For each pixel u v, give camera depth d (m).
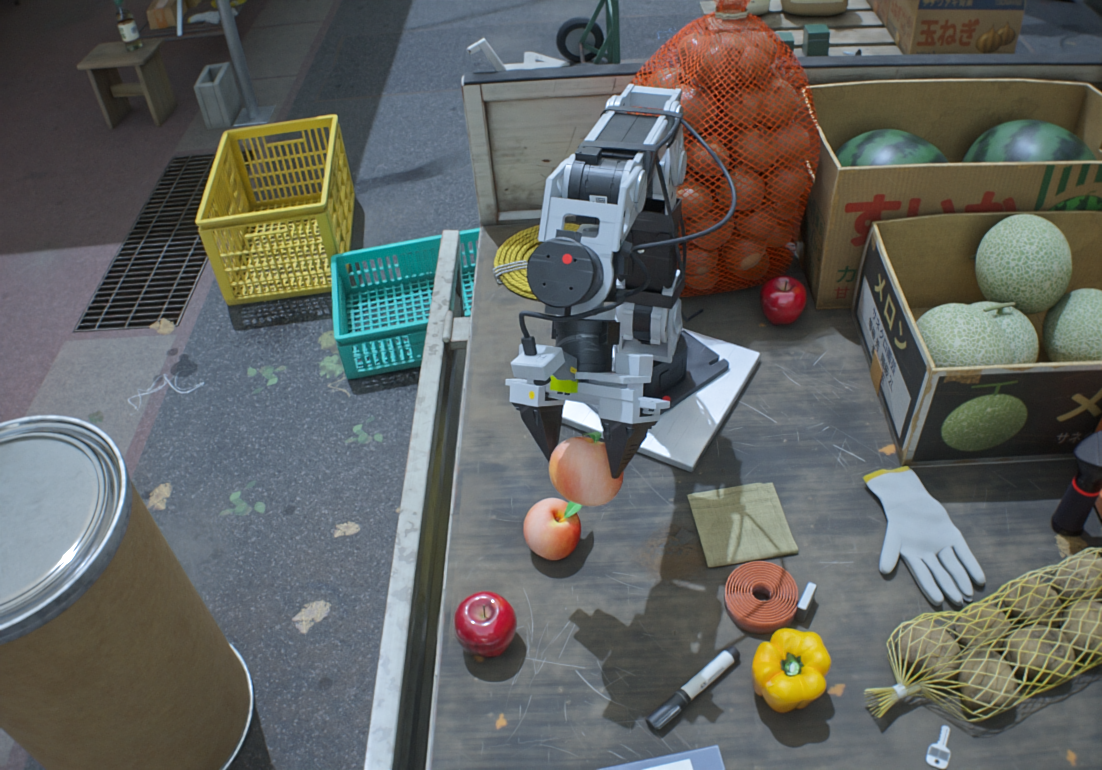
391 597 1.192
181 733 1.514
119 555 1.296
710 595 1.126
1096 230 1.350
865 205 1.353
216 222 2.479
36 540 1.263
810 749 0.971
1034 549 1.128
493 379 1.432
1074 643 0.989
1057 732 0.951
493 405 1.391
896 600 1.096
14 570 1.225
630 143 0.942
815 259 1.470
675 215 1.152
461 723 1.027
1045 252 1.242
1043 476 1.211
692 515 1.217
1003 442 1.202
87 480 1.342
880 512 1.194
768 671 0.966
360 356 2.366
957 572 1.095
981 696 0.952
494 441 1.338
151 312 2.726
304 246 2.850
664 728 1.005
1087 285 1.424
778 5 3.640
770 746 0.978
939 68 1.498
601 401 0.881
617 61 3.268
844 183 1.331
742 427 1.322
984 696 0.950
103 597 1.272
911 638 1.012
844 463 1.259
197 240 2.959
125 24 3.357
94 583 1.249
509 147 1.640
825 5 3.464
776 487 1.239
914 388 1.181
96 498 1.315
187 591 1.532
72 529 1.274
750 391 1.373
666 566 1.161
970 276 1.422
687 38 1.287
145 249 2.974
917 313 1.456
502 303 1.563
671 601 1.124
